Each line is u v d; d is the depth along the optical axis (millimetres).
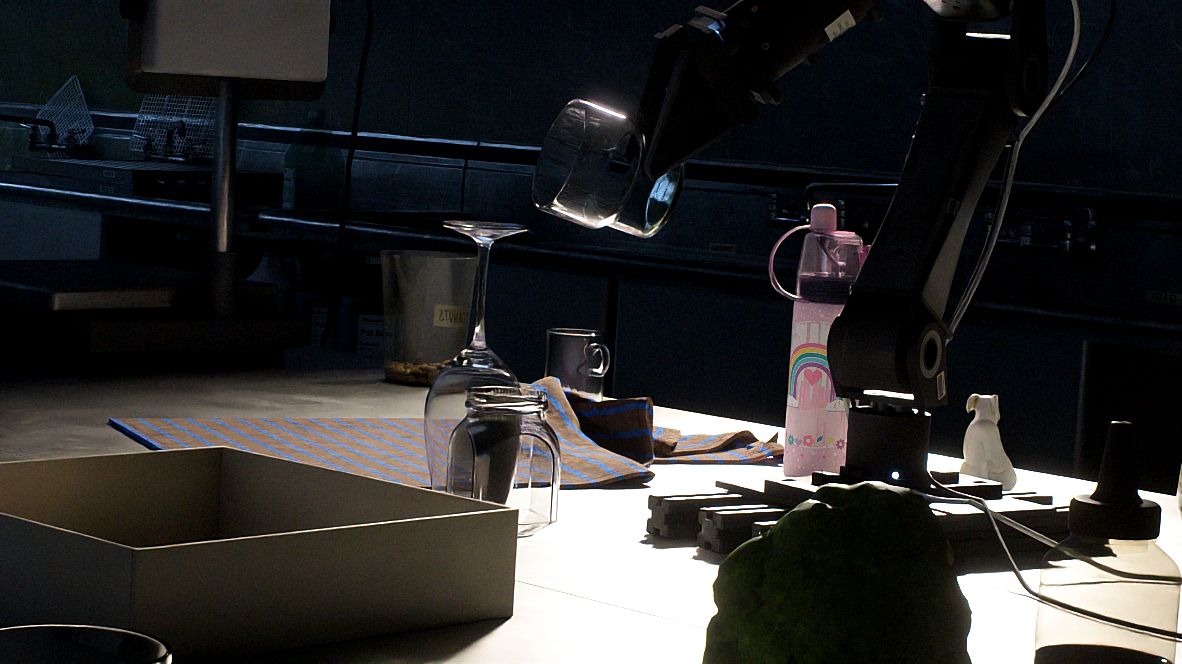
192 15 2890
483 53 6787
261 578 1506
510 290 5666
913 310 1996
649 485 2259
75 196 6789
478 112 6806
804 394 2320
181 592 1464
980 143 2061
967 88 2100
